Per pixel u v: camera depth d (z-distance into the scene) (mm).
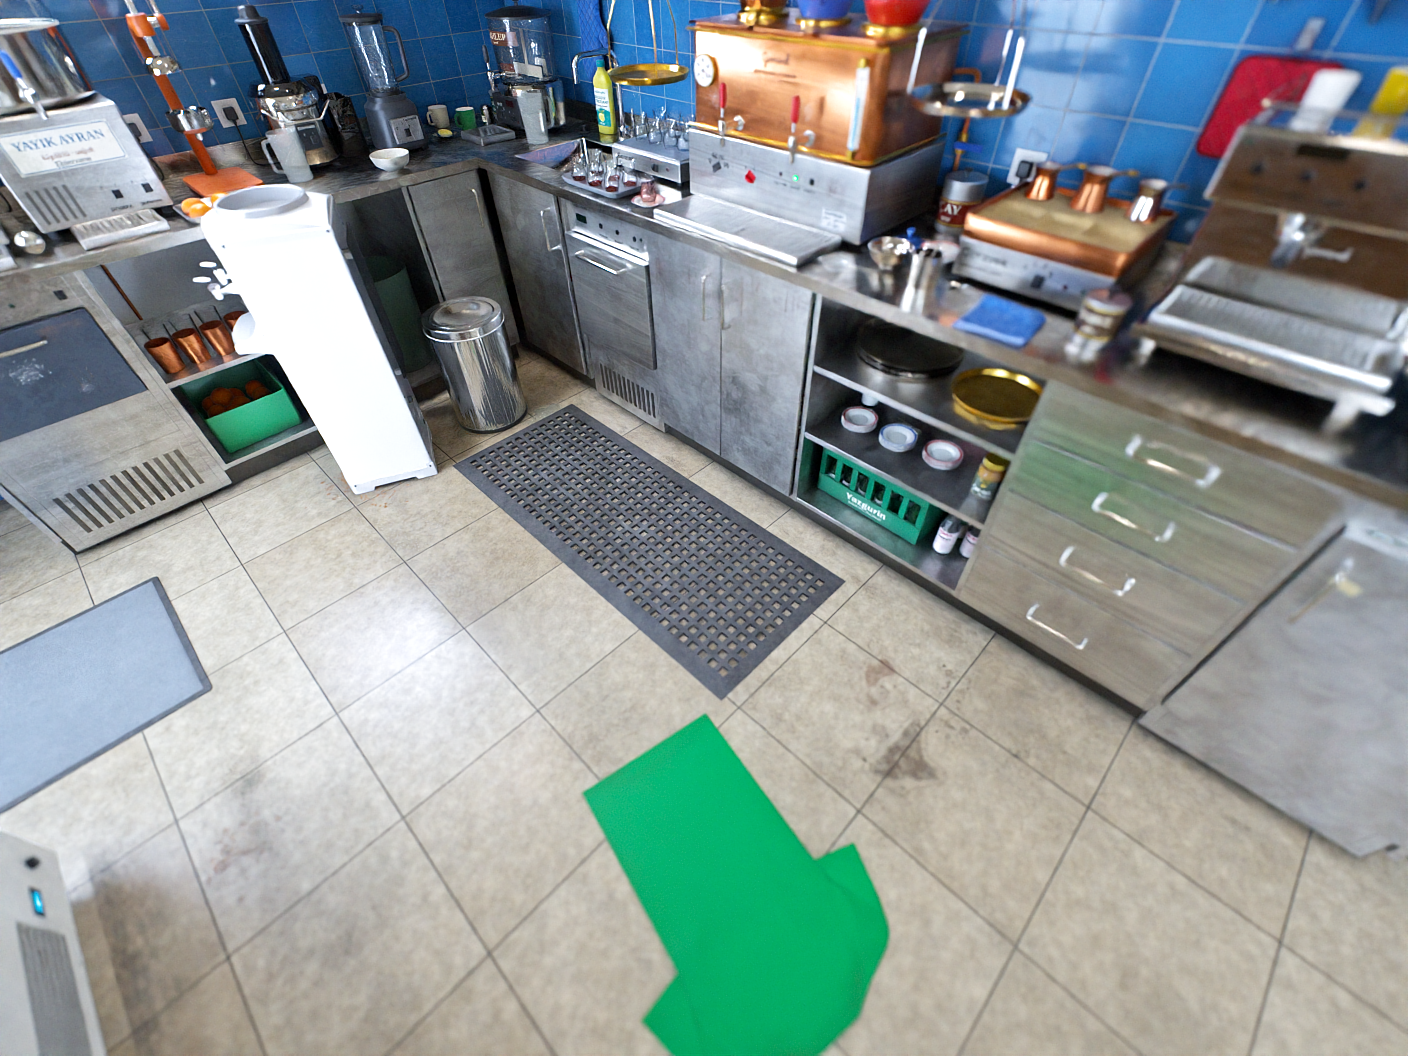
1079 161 1568
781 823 1484
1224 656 1329
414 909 1371
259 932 1345
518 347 3128
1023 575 1596
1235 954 1289
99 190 1851
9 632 1924
